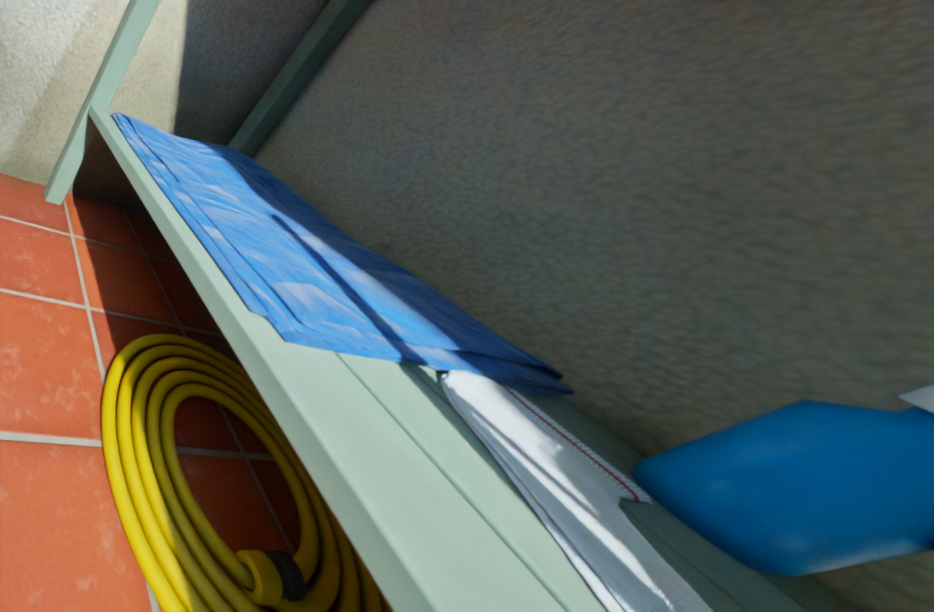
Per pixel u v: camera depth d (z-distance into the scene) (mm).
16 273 559
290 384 188
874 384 234
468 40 494
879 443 184
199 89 789
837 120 267
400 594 126
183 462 396
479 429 217
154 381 480
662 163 329
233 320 228
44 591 264
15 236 645
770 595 195
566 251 365
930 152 238
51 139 820
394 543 132
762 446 210
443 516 152
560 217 375
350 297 313
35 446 349
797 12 292
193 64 757
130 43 640
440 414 221
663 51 346
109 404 405
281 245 359
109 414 394
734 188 295
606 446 277
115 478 340
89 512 319
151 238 865
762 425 215
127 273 687
